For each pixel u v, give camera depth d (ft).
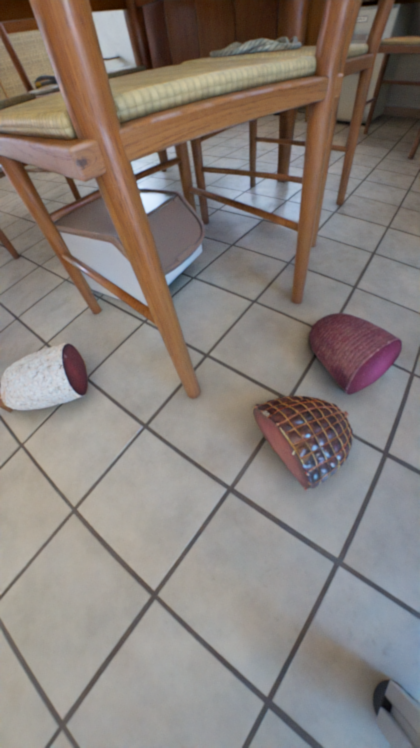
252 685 0.936
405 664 0.913
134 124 0.622
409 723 0.684
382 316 1.982
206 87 0.730
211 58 1.695
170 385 1.816
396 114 5.766
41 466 1.566
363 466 1.395
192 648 1.023
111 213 0.753
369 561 1.142
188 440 1.590
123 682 0.966
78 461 1.568
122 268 1.901
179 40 3.058
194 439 1.590
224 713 0.890
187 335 2.048
